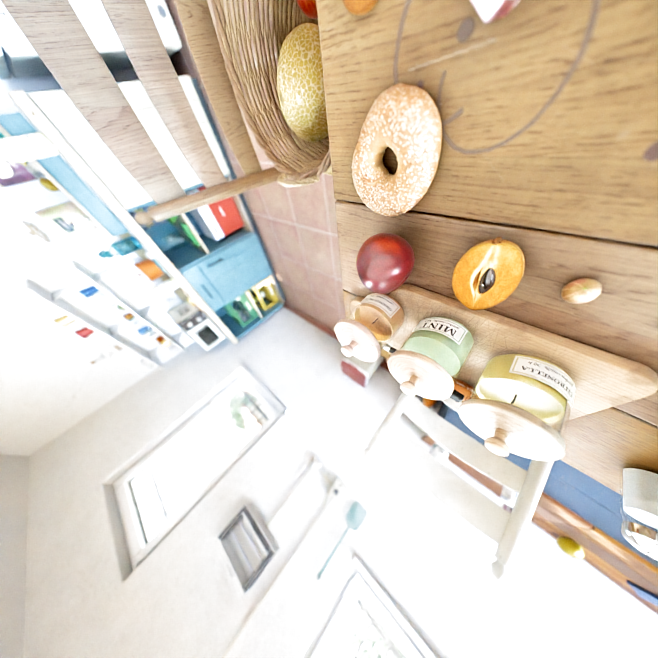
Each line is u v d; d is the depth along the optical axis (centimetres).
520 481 48.4
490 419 19.4
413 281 26.4
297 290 222.2
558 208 14.2
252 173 55.2
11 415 162.7
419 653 98.1
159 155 43.9
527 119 12.6
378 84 16.1
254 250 193.0
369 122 16.5
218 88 43.9
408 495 130.9
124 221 121.3
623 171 11.7
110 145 39.3
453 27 12.2
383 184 18.9
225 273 182.8
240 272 193.1
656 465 21.3
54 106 89.9
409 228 22.1
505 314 21.4
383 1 13.3
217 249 170.3
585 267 15.2
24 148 90.7
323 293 188.2
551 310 18.4
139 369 217.3
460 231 19.1
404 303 28.0
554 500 88.9
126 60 108.3
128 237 155.2
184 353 239.1
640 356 16.4
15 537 140.0
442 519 121.9
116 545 135.9
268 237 187.6
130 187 117.3
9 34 75.9
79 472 168.0
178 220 158.6
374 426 160.1
